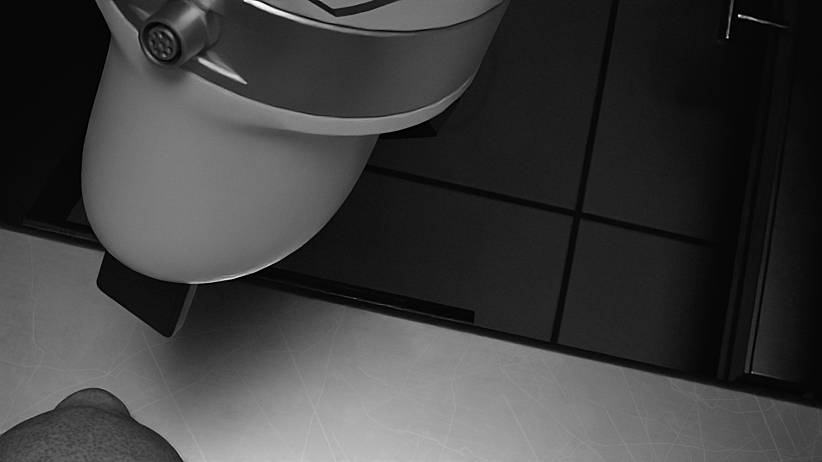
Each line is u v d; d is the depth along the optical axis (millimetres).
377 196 1490
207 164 318
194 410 526
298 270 1468
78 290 533
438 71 310
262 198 329
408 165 1499
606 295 1481
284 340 533
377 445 527
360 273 1471
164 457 471
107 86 325
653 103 1529
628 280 1486
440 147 1505
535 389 534
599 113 1523
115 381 526
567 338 1469
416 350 535
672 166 1515
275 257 350
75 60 1239
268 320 534
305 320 535
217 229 331
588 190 1504
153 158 319
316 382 530
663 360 1469
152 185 323
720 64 1543
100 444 461
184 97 307
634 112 1526
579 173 1507
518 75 1527
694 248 1497
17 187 1212
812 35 1119
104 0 310
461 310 650
